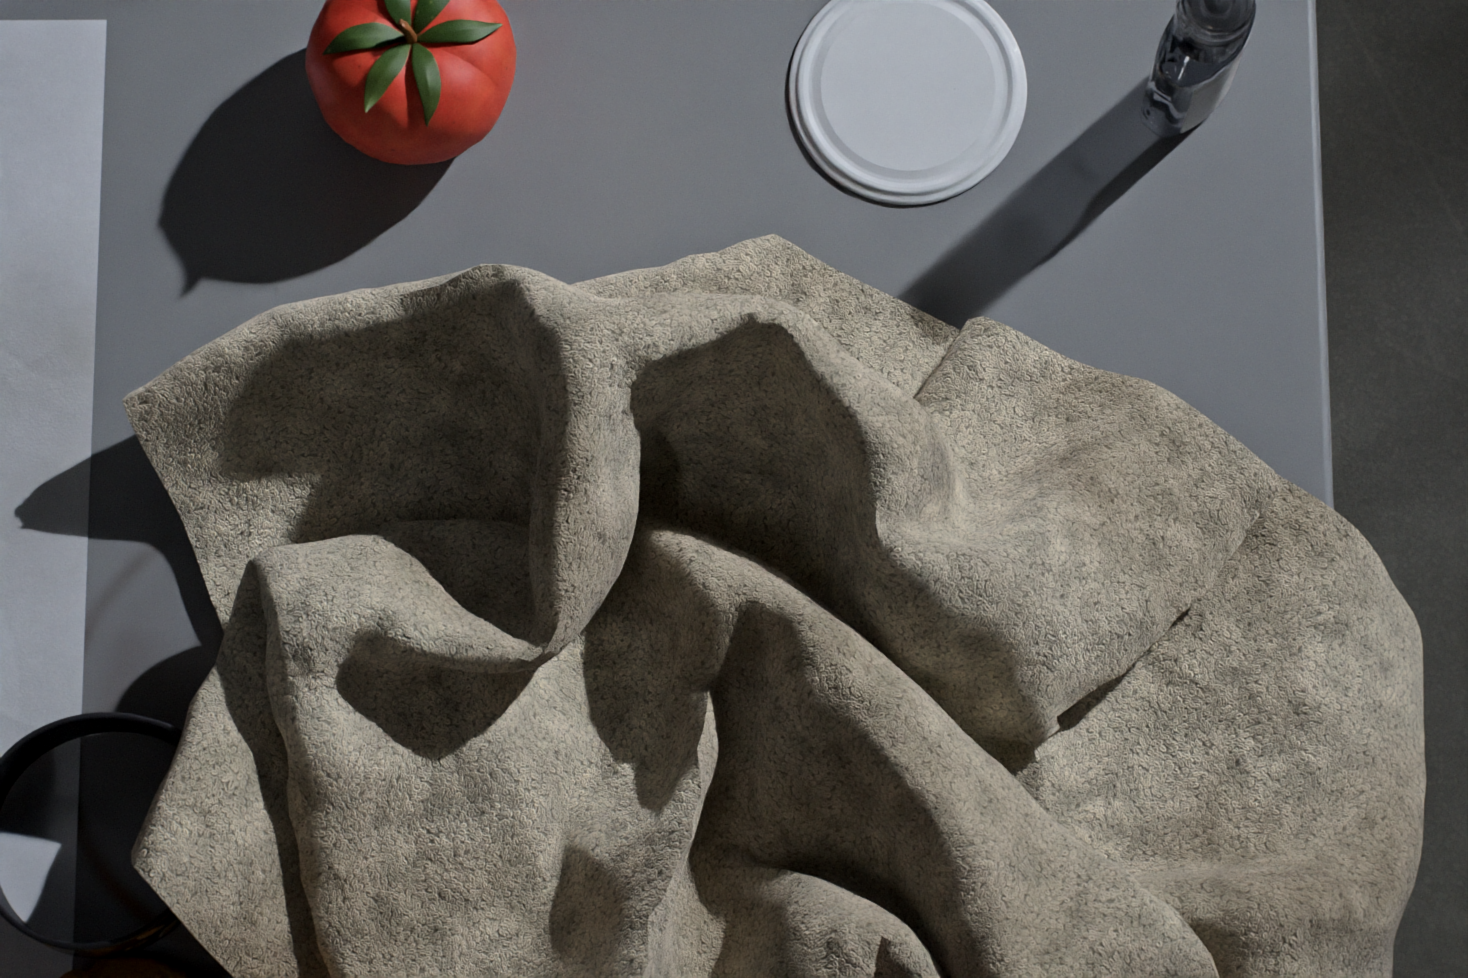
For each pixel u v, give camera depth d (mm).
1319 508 1022
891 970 962
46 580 1026
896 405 977
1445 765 1744
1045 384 1029
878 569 977
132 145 1053
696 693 998
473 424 1013
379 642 975
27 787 1013
